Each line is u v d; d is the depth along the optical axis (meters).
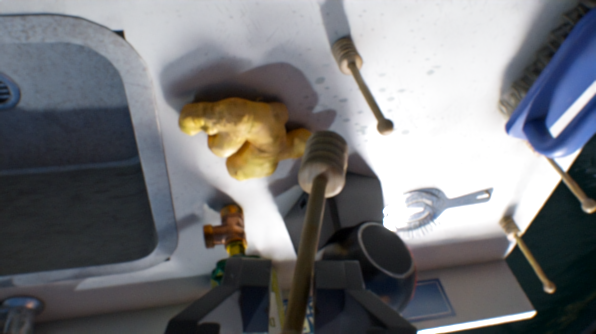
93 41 0.335
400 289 0.418
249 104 0.373
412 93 0.433
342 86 0.411
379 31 0.378
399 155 0.491
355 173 0.498
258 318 0.138
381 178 0.513
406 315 0.628
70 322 0.587
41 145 0.579
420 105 0.446
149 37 0.343
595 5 0.377
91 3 0.317
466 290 0.665
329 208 0.450
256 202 0.500
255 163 0.407
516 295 0.665
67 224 0.557
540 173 0.566
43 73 0.511
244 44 0.362
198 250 0.541
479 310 0.643
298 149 0.419
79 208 0.574
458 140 0.493
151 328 0.590
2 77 0.503
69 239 0.543
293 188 0.496
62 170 0.610
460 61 0.417
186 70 0.369
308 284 0.150
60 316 0.584
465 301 0.652
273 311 0.536
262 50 0.369
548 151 0.414
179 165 0.440
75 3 0.315
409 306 0.638
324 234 0.448
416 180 0.528
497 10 0.386
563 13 0.401
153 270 0.552
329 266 0.144
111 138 0.593
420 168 0.514
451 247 0.652
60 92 0.532
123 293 0.574
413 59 0.405
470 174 0.540
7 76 0.504
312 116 0.429
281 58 0.378
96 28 0.329
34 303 0.542
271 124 0.387
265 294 0.135
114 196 0.591
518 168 0.550
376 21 0.371
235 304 0.132
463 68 0.423
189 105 0.374
